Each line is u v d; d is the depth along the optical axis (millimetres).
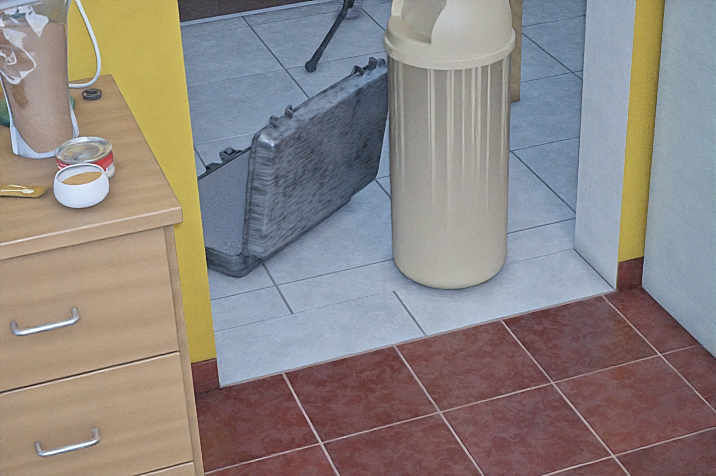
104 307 2024
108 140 2166
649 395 2779
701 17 2658
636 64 2840
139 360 2095
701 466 2585
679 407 2741
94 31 2400
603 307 3060
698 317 2910
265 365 2920
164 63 2474
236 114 4007
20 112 2083
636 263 3093
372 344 2972
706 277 2844
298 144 3030
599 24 2931
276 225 3116
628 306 3061
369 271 3230
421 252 3088
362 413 2764
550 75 4161
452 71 2836
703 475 2562
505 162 3032
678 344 2928
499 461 2619
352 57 4339
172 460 2205
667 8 2770
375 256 3288
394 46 2885
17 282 1954
